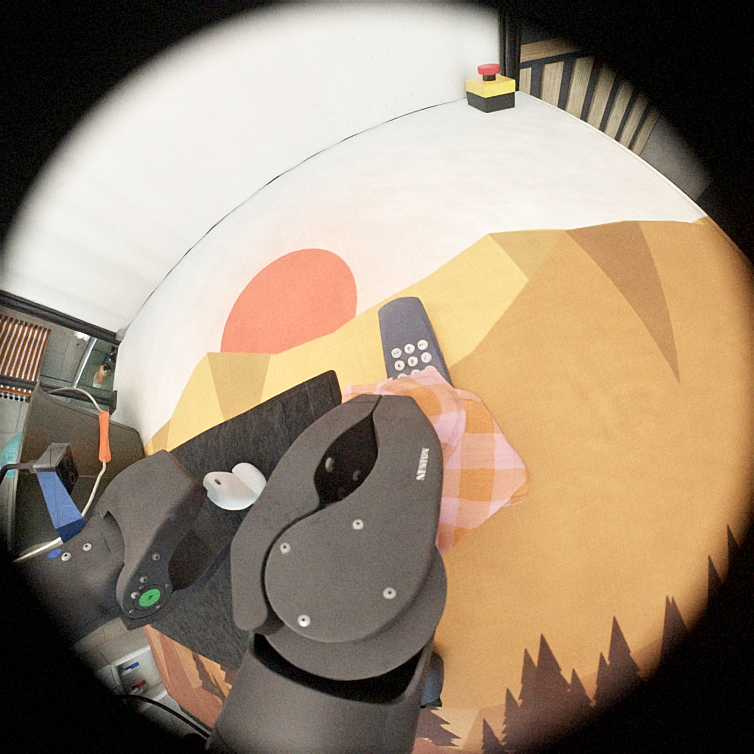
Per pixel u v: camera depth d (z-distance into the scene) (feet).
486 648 0.471
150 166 0.859
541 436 0.580
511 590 0.506
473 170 0.816
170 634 0.918
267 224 1.200
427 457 0.301
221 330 1.110
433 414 0.546
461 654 0.489
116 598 0.268
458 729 0.387
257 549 0.215
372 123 1.131
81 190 0.709
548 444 0.569
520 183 0.729
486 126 0.855
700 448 0.361
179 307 1.391
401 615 0.184
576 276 0.607
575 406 0.558
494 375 0.657
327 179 1.123
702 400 0.379
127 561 0.302
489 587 0.531
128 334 1.865
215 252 1.367
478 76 0.832
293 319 0.941
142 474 0.456
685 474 0.371
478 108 0.896
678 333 0.439
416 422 0.372
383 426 0.368
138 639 2.054
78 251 0.998
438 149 0.913
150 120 0.624
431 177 0.879
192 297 1.336
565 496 0.521
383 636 0.167
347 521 0.241
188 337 1.238
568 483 0.525
